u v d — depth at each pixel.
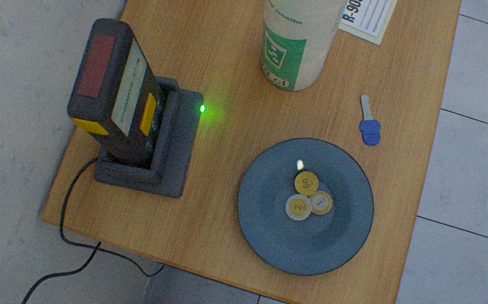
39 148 0.460
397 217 0.478
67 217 0.478
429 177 1.300
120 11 0.552
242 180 0.471
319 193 0.474
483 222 1.271
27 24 0.378
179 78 0.512
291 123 0.501
